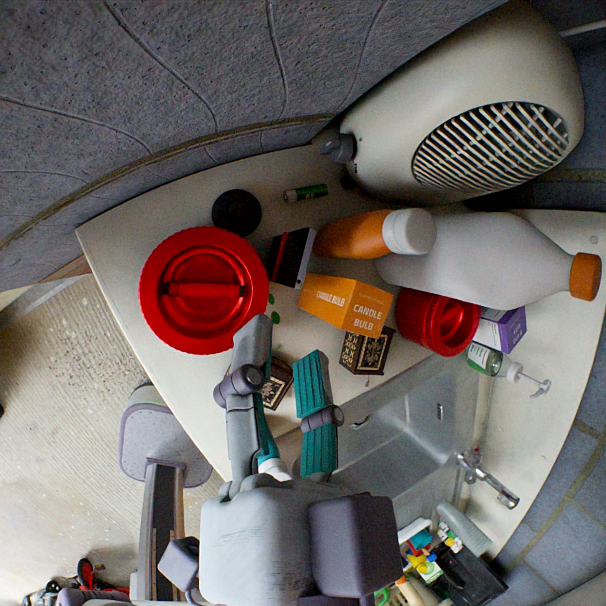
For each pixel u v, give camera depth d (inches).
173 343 8.19
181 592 21.79
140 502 52.98
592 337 11.55
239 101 4.58
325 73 4.12
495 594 25.16
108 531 52.36
